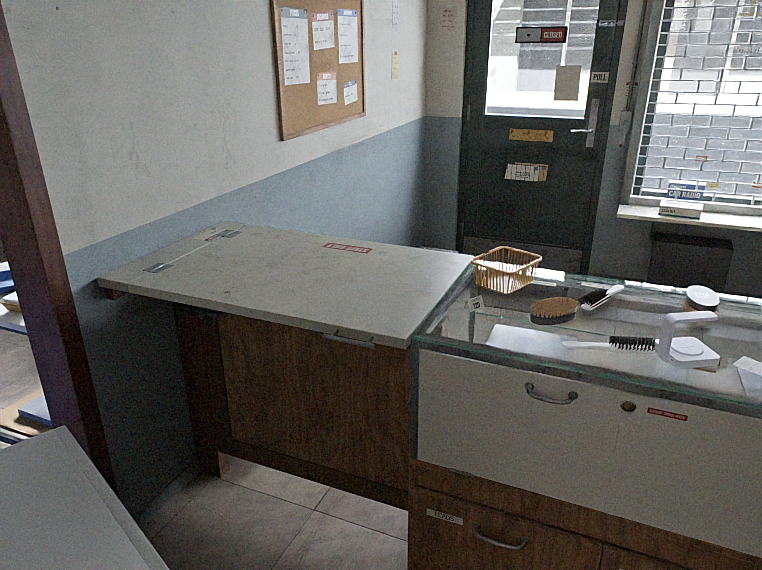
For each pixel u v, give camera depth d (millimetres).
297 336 1957
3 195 1590
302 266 1878
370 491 2075
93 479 1277
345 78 3027
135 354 2009
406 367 1826
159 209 2006
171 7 1923
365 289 1711
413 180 4186
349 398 1966
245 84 2321
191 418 2320
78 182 1706
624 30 3534
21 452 1362
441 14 3905
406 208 4145
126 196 1870
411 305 1611
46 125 1592
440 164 4283
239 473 2409
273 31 2421
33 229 1593
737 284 3796
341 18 2896
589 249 4127
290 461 2183
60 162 1645
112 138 1789
